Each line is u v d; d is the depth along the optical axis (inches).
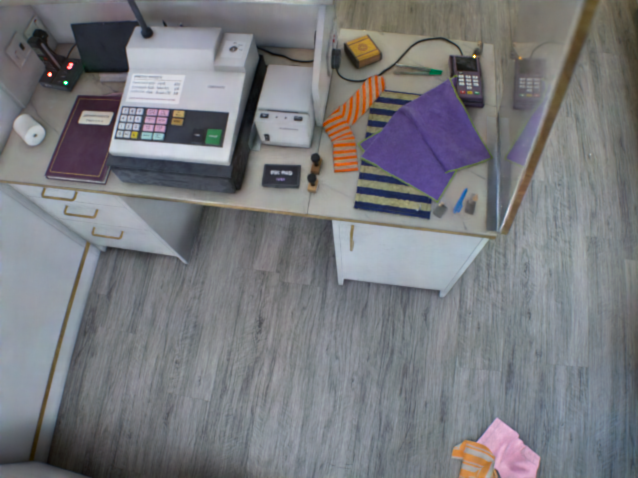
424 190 47.87
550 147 83.12
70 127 52.69
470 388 68.67
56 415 69.49
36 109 55.37
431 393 68.79
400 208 47.39
